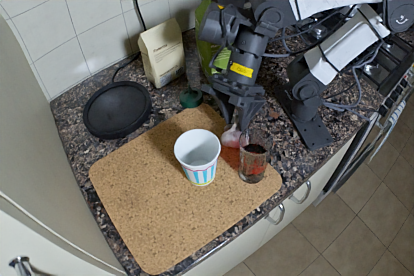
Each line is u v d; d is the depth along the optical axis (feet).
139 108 2.123
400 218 4.249
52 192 1.047
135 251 1.496
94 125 2.040
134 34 2.544
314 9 1.265
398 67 2.626
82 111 2.213
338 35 1.481
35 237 0.631
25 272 0.615
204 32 1.412
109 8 2.157
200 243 1.527
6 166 0.643
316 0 1.219
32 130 1.208
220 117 2.091
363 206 4.547
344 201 4.660
